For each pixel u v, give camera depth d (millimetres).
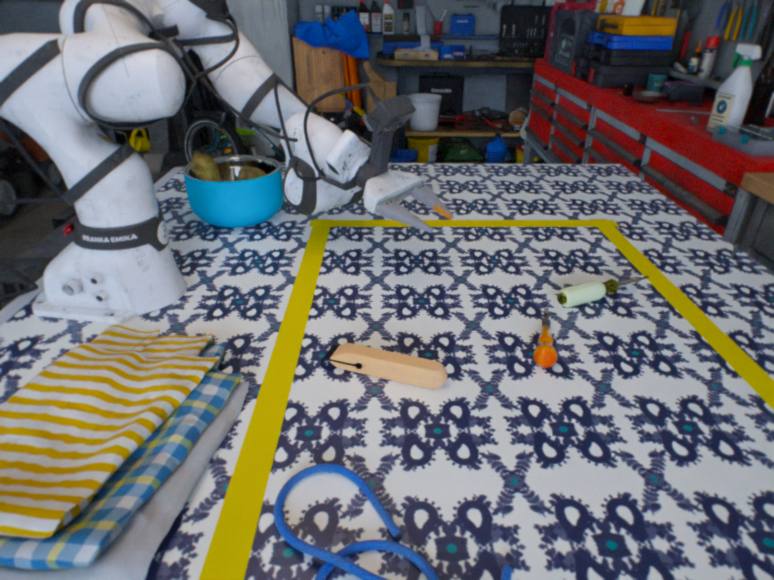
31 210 3511
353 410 646
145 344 731
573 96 2890
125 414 593
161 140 4062
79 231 779
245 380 692
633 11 2926
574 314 850
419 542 493
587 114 2684
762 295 916
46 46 655
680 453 595
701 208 1658
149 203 795
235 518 511
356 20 3849
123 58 677
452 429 620
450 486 549
